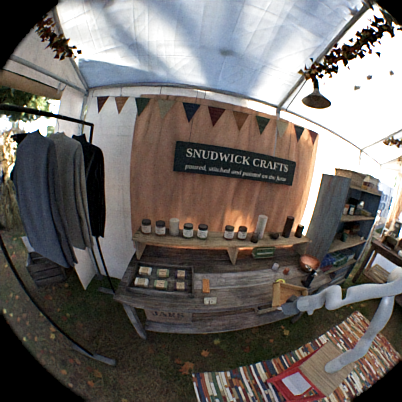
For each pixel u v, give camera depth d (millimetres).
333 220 1102
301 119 1245
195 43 608
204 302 679
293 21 360
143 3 244
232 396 306
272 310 1075
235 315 1031
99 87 804
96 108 887
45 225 356
